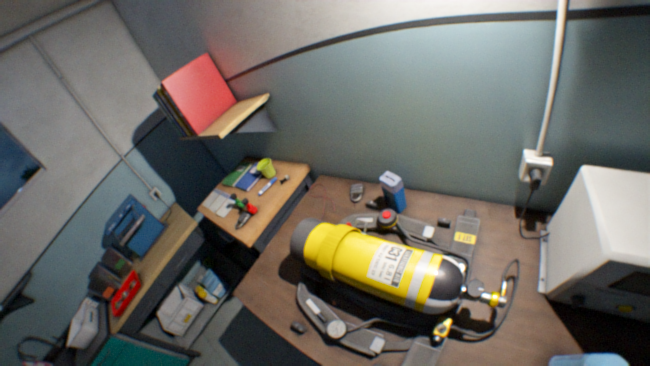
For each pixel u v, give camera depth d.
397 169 0.844
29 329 0.670
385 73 0.578
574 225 0.303
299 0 0.517
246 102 0.967
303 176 1.164
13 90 0.601
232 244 2.318
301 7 0.535
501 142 0.497
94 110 1.090
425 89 0.543
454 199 0.748
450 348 0.411
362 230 0.833
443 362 0.392
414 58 0.494
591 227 0.237
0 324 0.529
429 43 0.439
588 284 0.233
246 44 0.756
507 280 0.457
